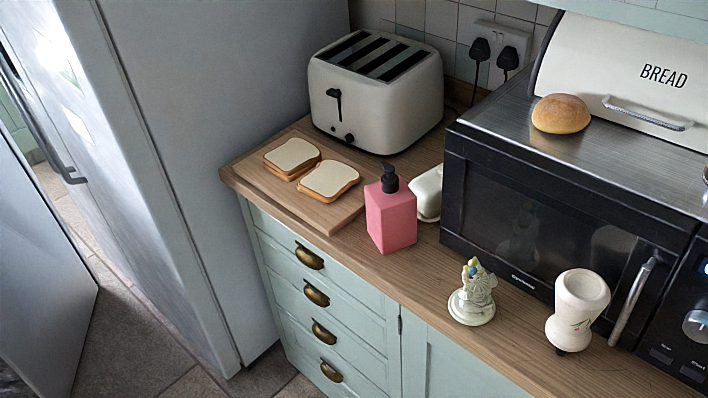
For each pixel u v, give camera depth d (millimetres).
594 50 808
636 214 686
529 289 915
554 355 850
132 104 1109
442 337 1009
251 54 1275
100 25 995
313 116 1351
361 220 1114
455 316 910
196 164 1294
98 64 1018
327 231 1070
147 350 1983
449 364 1064
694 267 667
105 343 2019
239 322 1693
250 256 1594
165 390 1858
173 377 1890
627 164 748
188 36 1131
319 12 1379
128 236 1629
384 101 1160
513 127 834
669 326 745
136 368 1928
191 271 1440
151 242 1429
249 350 1801
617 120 811
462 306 891
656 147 772
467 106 1412
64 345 1836
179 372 1904
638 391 796
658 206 684
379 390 1402
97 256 2375
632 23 715
